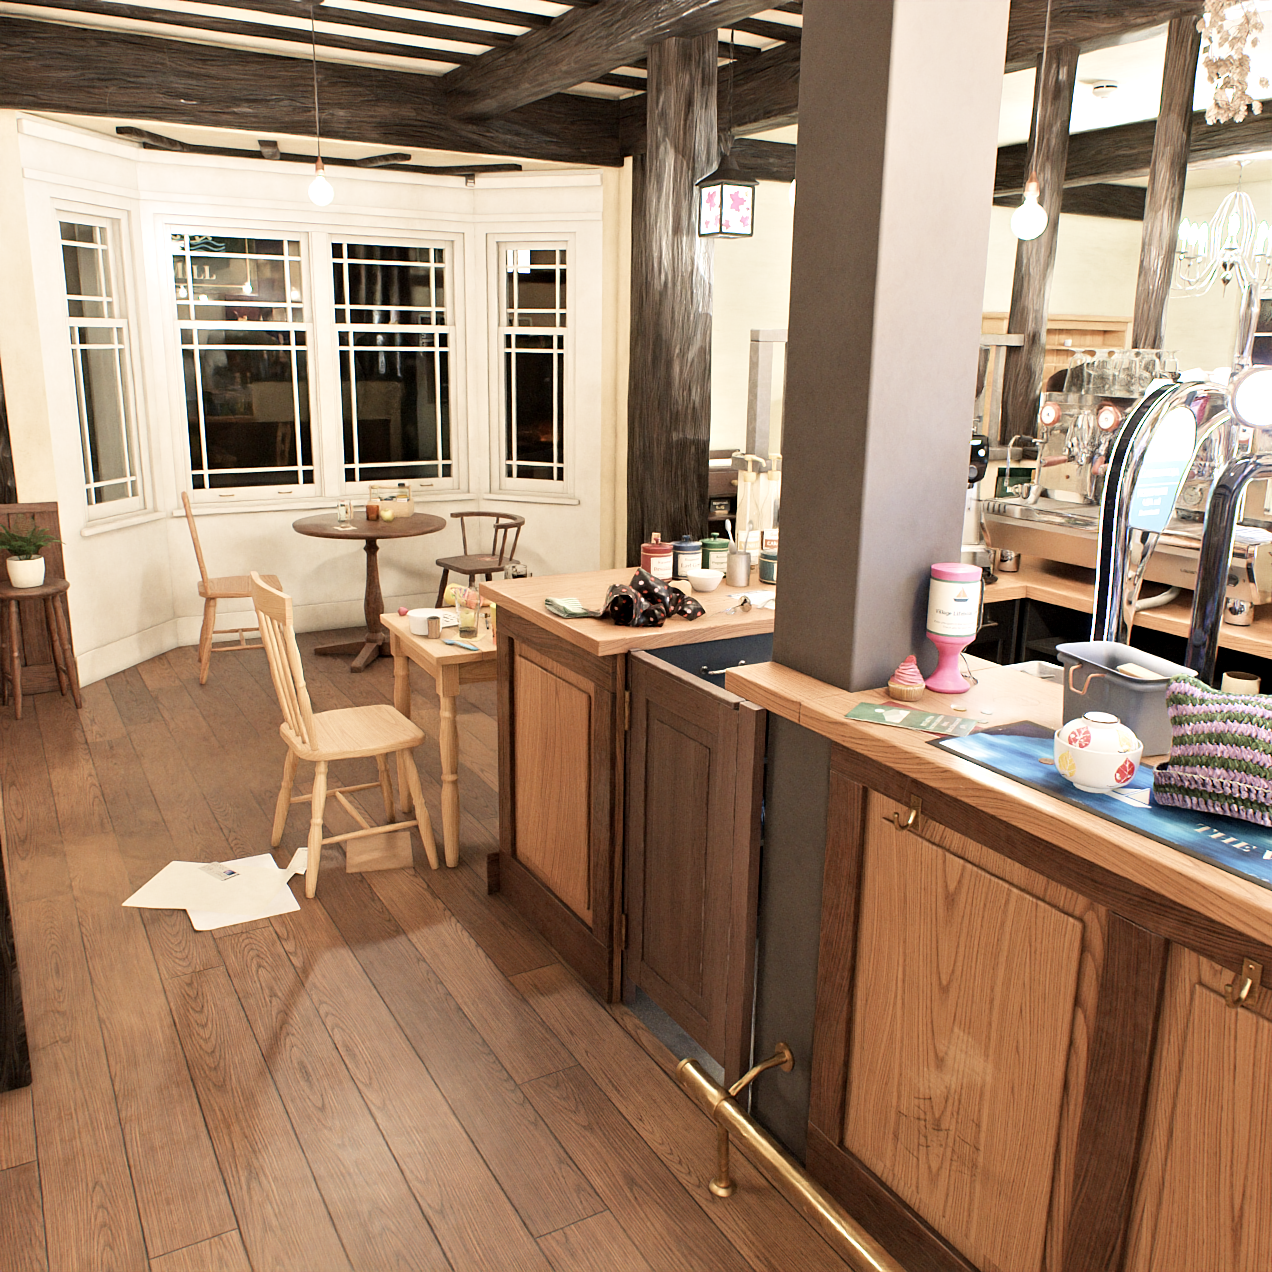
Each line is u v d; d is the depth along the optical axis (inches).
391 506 243.30
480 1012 116.30
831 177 79.19
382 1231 87.69
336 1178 93.12
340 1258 85.06
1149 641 138.48
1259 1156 57.57
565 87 198.04
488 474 275.45
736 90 209.75
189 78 202.76
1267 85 98.29
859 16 75.12
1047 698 82.74
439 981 121.77
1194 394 76.70
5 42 187.96
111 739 192.27
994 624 132.56
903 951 79.48
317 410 255.20
